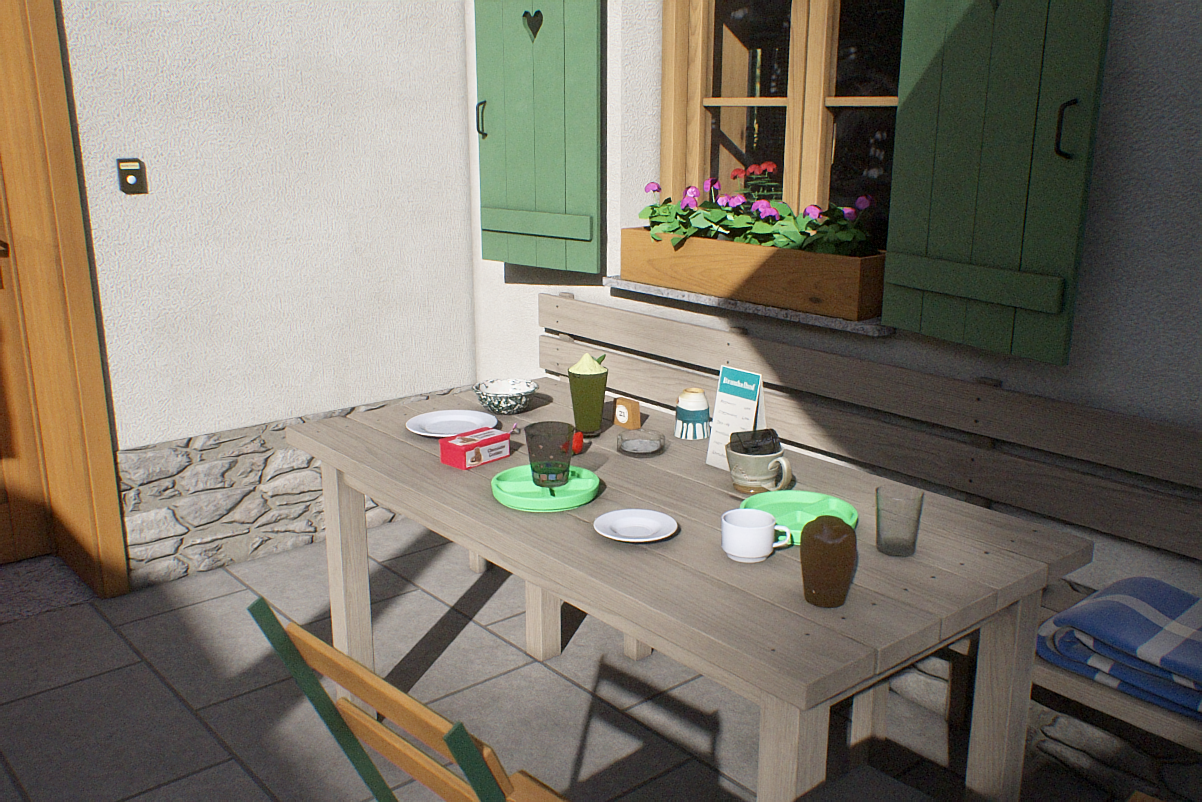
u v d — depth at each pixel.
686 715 2.721
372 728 1.399
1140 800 1.643
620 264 3.363
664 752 2.566
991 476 2.454
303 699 2.793
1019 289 2.205
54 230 3.062
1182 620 2.024
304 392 3.647
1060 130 2.055
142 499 3.369
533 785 1.669
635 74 3.248
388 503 2.322
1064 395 2.347
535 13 3.275
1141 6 2.100
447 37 3.719
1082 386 2.314
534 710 2.742
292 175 3.468
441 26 3.696
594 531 1.876
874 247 2.725
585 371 2.339
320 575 3.521
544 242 3.435
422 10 3.640
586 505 1.997
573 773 2.486
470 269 3.968
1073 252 2.107
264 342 3.522
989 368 2.470
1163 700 1.890
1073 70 2.058
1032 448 2.424
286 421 3.621
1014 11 2.150
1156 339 2.183
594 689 2.839
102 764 2.525
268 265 3.478
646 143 3.330
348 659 1.293
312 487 3.732
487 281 3.921
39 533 3.645
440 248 3.869
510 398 2.530
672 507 1.989
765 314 2.854
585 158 3.261
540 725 2.676
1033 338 2.211
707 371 3.152
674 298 3.103
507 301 3.849
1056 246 2.138
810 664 1.434
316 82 3.457
